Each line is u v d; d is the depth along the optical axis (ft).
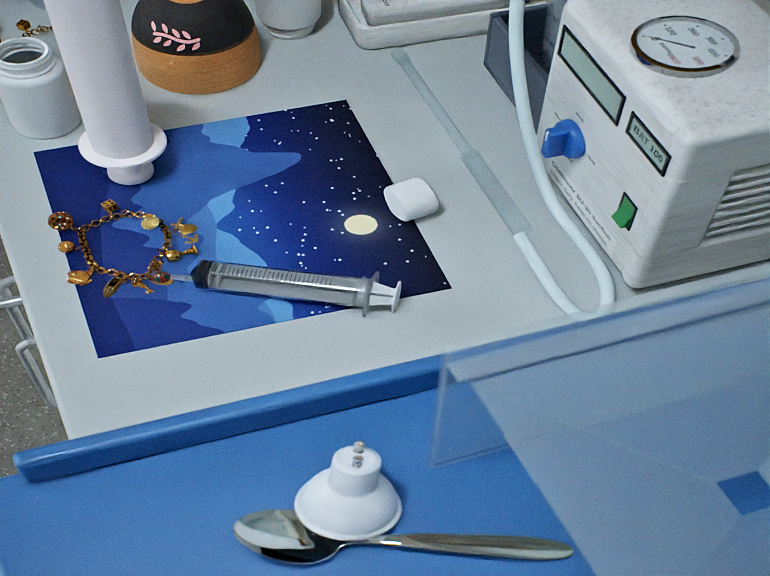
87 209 2.870
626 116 2.410
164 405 2.529
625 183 2.524
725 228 2.571
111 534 2.047
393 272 2.760
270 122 3.066
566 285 2.747
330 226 2.846
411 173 2.964
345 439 2.171
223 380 2.571
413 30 3.210
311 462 2.140
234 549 2.032
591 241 2.832
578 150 2.640
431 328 2.665
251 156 2.988
